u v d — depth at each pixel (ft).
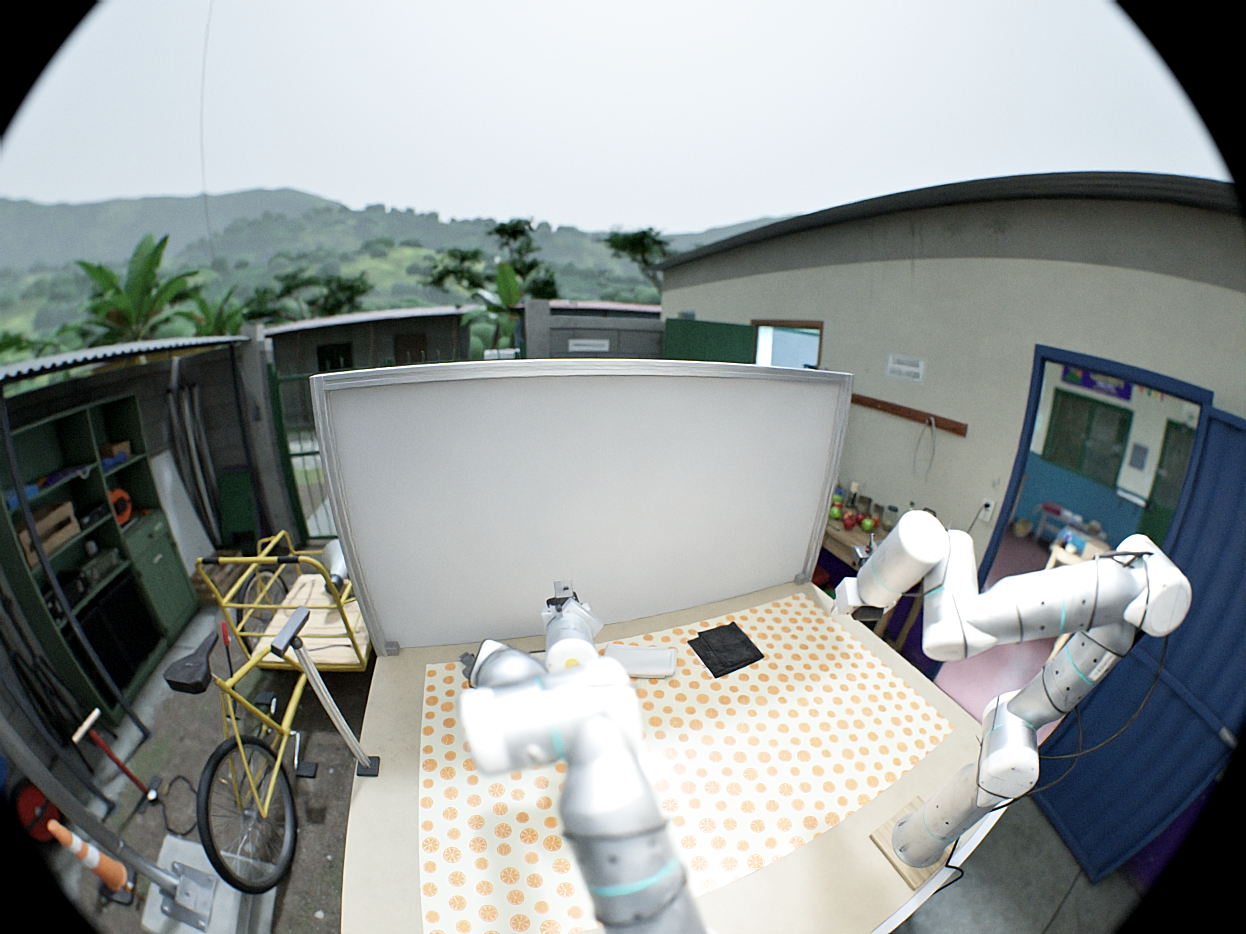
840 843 1.787
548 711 1.123
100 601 3.294
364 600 3.395
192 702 4.162
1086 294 2.570
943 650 1.422
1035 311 3.517
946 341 5.342
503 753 1.024
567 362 3.282
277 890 2.002
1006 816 2.549
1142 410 5.756
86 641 2.273
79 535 2.957
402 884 1.501
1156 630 0.510
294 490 9.806
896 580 1.795
